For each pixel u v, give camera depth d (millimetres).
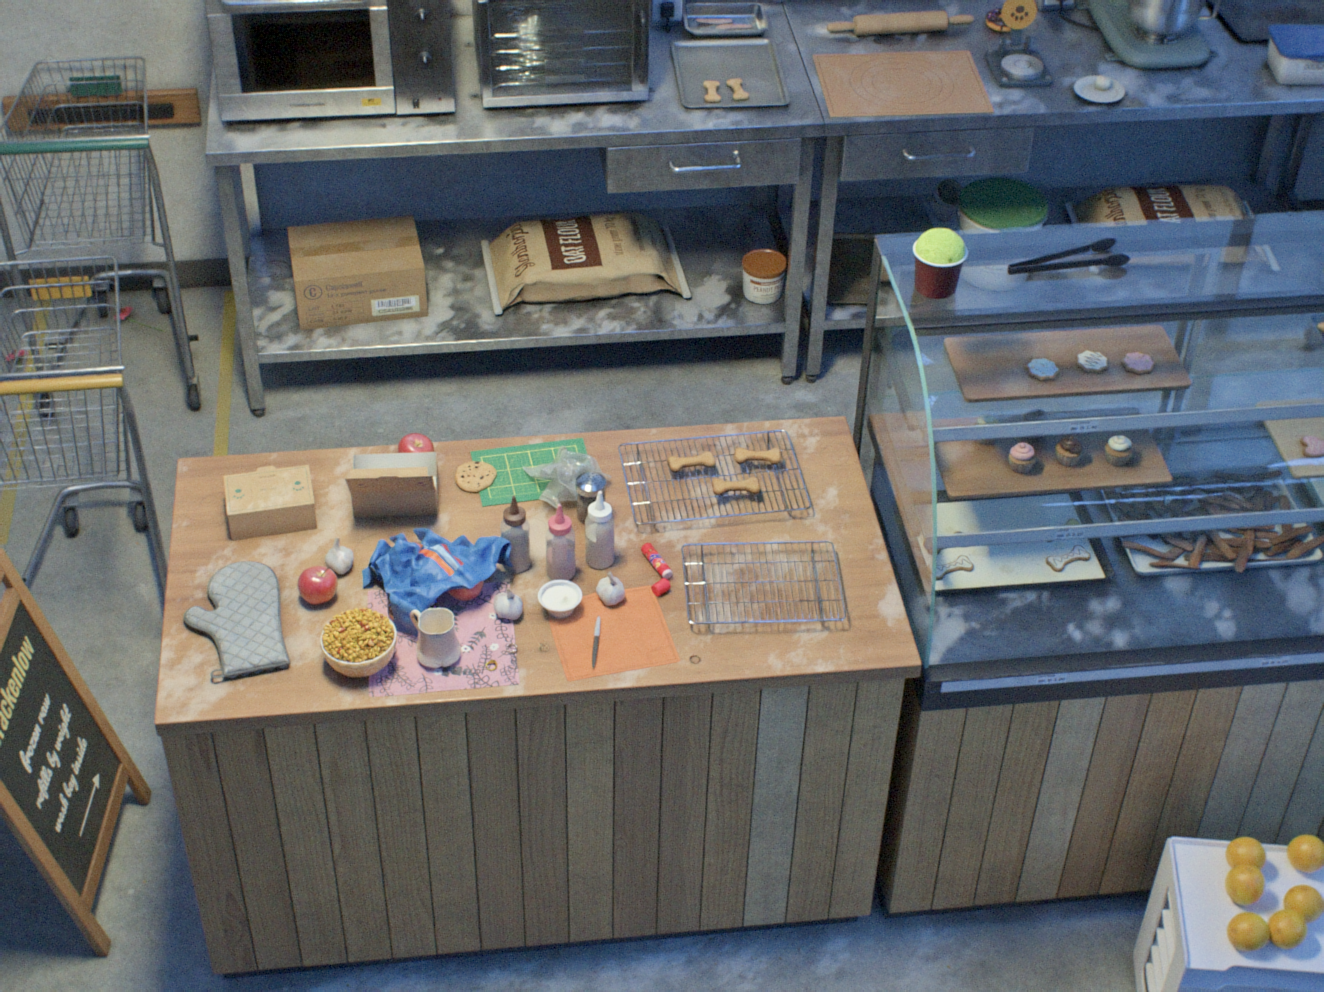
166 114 5651
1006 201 5709
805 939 4336
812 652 3743
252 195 5832
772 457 4105
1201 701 3937
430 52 5025
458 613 3802
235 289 5342
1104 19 5568
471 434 5608
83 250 5983
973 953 4317
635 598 3842
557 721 3743
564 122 5165
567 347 5921
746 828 4027
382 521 3995
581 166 6002
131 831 4524
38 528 5281
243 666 3652
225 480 3974
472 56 5415
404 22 4961
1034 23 5617
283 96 5054
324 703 3622
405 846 3932
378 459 4058
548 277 5614
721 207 6089
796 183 5303
